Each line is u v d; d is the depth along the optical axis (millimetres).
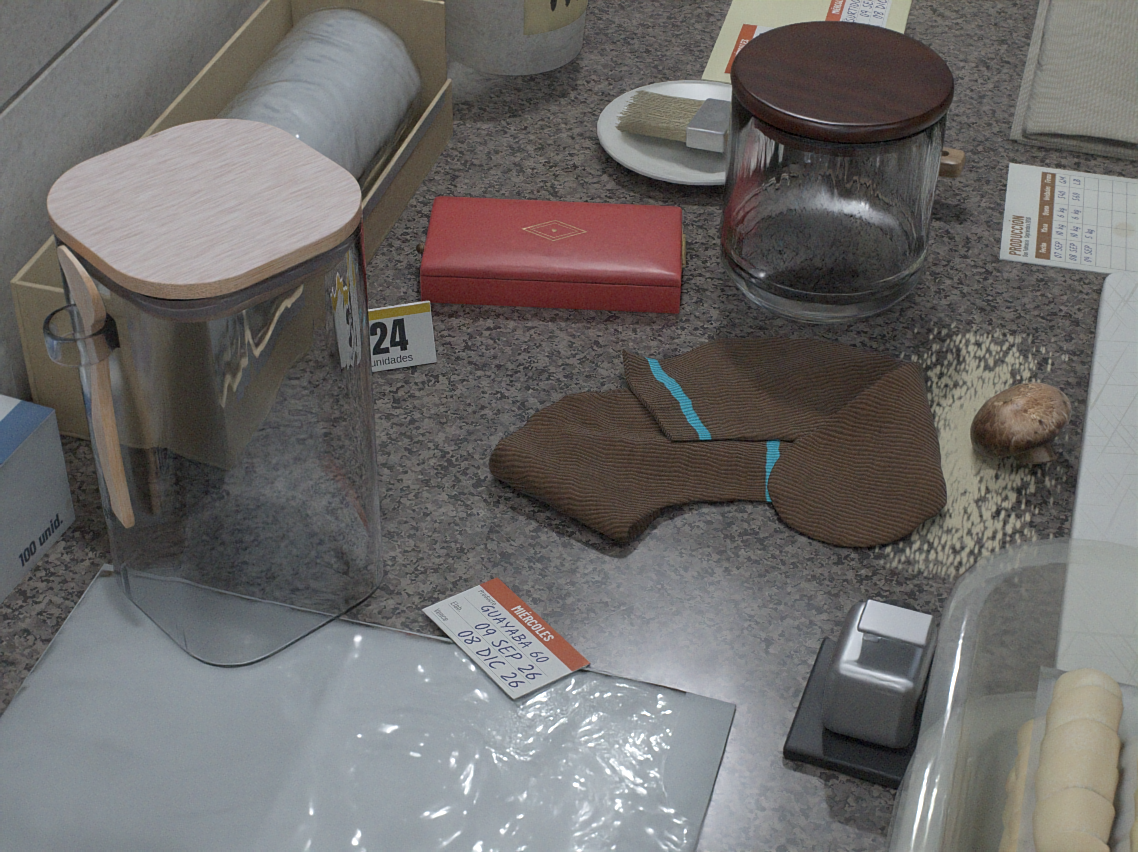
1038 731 635
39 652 829
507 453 909
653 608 857
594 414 947
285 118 1035
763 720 806
